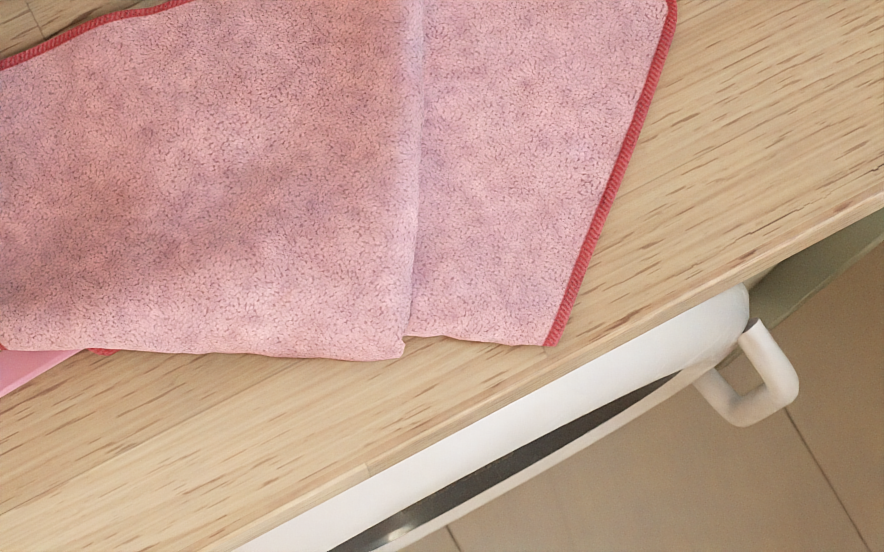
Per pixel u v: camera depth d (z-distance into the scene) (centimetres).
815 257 98.3
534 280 44.3
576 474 134.3
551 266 44.6
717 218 45.5
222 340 42.4
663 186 45.7
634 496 134.0
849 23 47.1
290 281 42.2
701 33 46.9
